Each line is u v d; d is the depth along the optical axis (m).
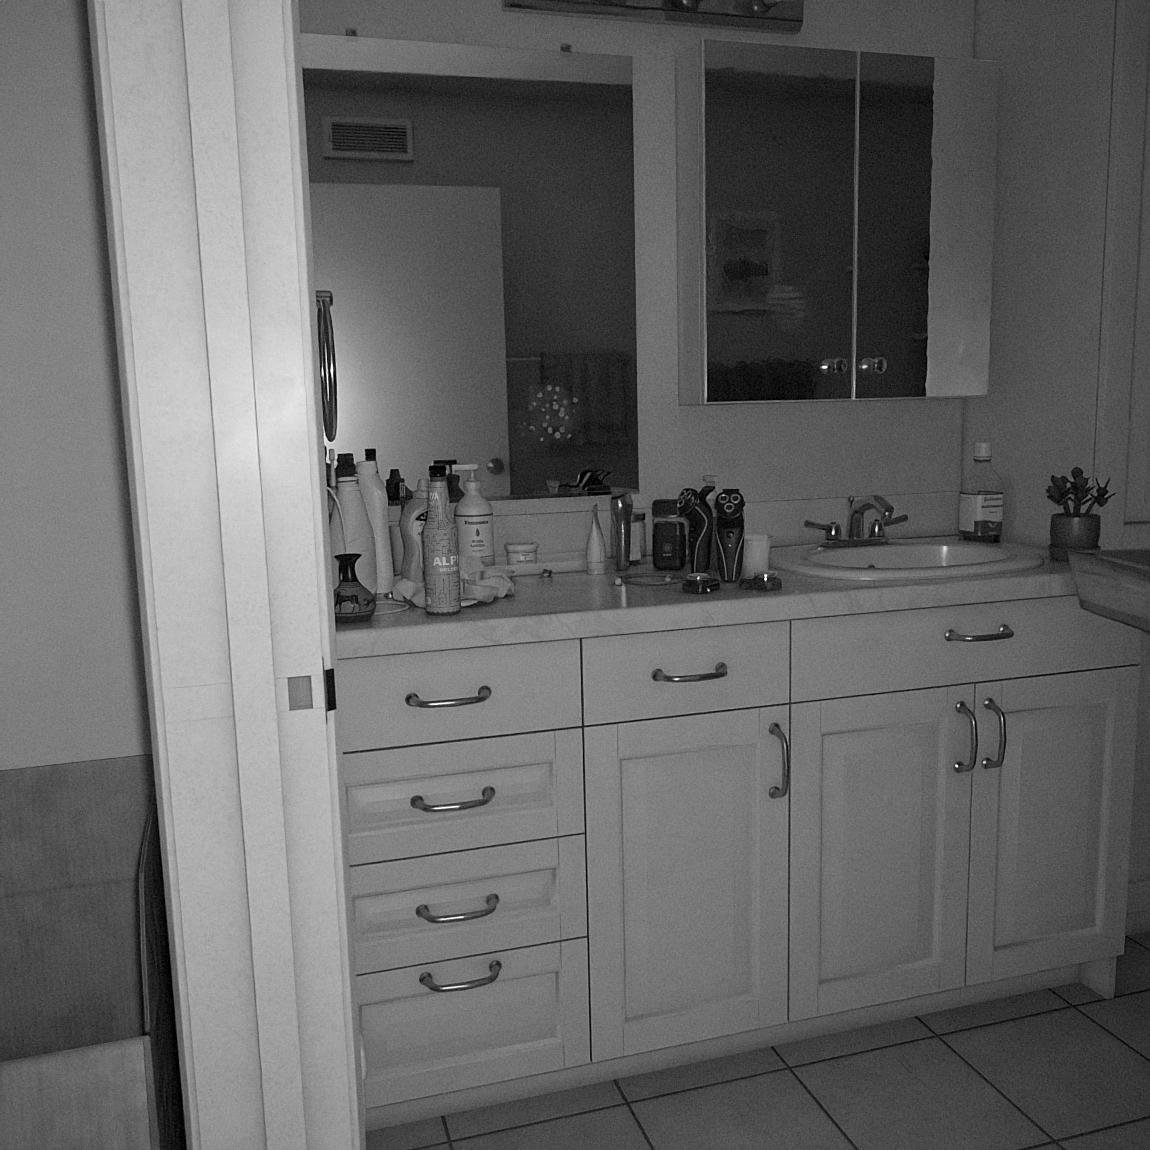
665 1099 1.816
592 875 1.708
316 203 1.965
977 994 2.079
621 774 1.705
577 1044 1.742
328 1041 0.888
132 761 1.310
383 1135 1.744
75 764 1.291
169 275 0.774
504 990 1.698
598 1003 1.743
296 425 0.813
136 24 0.746
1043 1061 1.894
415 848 1.618
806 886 1.827
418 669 1.581
